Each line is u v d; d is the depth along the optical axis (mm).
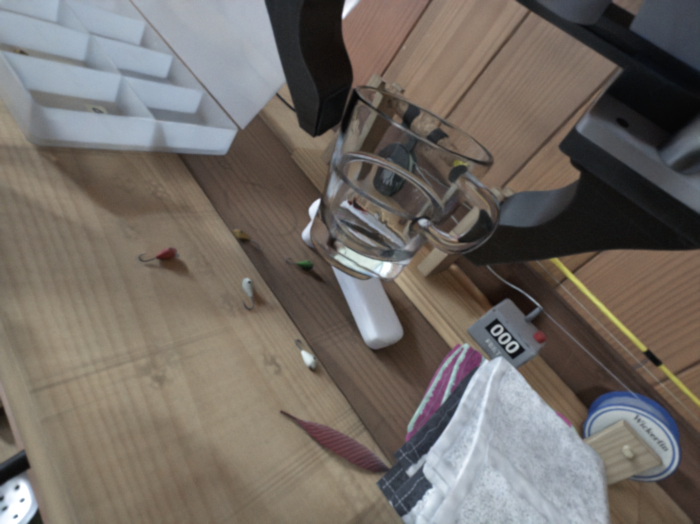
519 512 248
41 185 275
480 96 546
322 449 254
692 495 441
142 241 290
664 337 456
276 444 240
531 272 514
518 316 421
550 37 487
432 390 335
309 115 162
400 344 375
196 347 255
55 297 227
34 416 187
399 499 248
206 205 358
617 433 360
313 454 249
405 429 305
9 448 684
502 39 520
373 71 642
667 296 449
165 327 253
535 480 273
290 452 241
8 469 242
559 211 118
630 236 106
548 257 129
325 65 150
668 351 455
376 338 335
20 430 205
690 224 86
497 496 248
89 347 219
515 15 508
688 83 86
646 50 88
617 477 364
